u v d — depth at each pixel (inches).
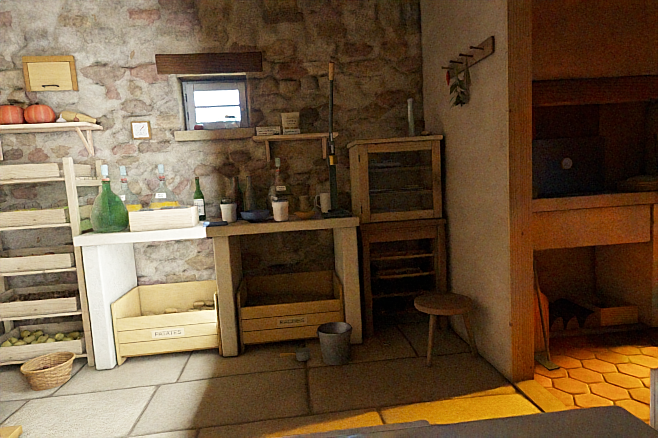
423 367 93.51
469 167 97.57
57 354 102.07
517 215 81.40
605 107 112.06
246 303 116.32
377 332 115.56
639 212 104.54
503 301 86.17
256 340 107.30
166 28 117.30
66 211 102.64
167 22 116.62
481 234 93.98
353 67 123.49
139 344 104.43
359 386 86.88
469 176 97.96
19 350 103.82
